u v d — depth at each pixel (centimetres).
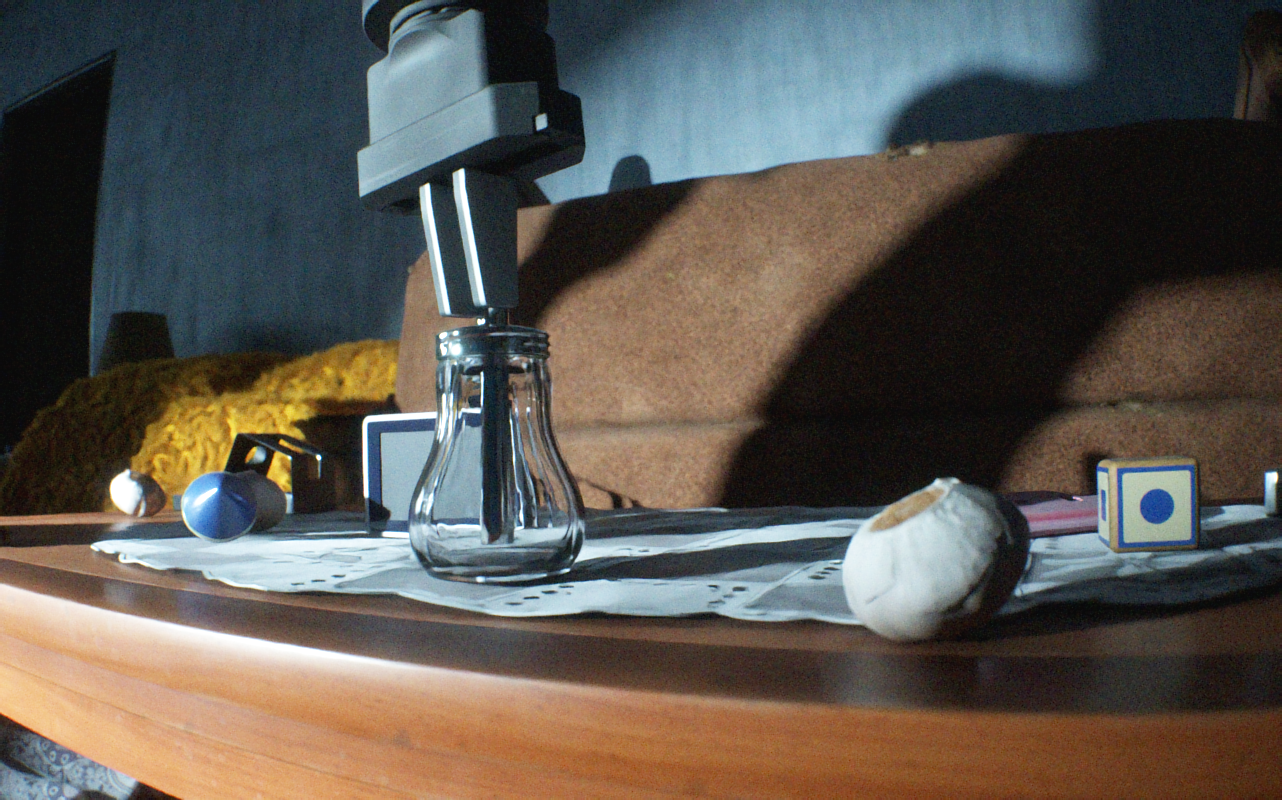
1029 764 17.1
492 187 38.6
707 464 113.8
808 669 22.5
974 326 101.5
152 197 263.7
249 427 125.4
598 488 120.3
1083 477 95.3
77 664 34.7
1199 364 90.3
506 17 36.2
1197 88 158.0
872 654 23.7
